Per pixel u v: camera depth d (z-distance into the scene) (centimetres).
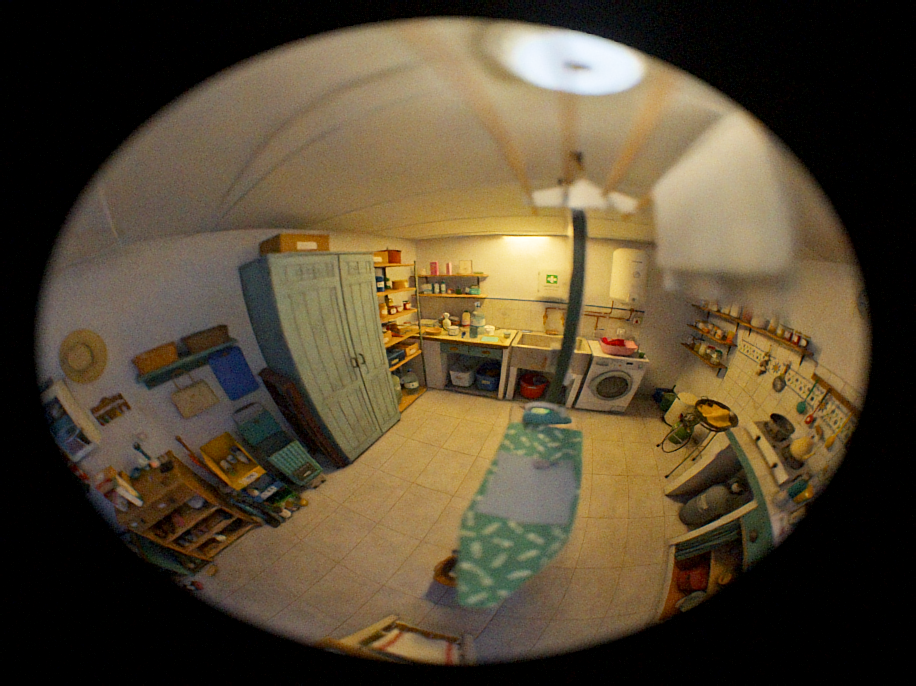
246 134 14.5
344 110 18.7
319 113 17.3
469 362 313.4
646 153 26.9
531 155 47.3
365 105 18.3
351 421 155.5
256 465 94.7
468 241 249.1
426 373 286.7
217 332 83.5
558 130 28.9
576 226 76.1
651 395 233.1
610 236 171.4
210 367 93.2
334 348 135.7
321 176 54.9
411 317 305.2
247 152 22.6
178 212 33.5
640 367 179.1
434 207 121.4
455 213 138.8
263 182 44.2
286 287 96.4
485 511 56.8
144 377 42.2
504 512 55.7
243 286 104.5
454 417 230.5
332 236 162.4
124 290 32.7
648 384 232.7
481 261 255.3
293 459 111.1
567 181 39.2
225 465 80.6
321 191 70.3
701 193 14.0
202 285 80.8
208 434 84.8
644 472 120.1
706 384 148.4
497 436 197.5
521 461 81.5
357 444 162.1
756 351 80.8
